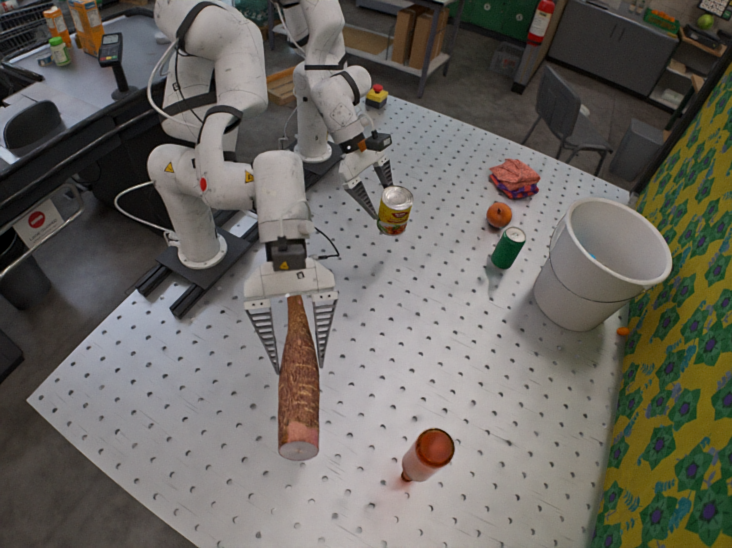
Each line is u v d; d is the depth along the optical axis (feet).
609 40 12.810
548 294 3.284
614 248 3.339
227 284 3.267
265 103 2.062
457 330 3.230
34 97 4.948
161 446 2.445
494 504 2.447
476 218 4.074
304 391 1.839
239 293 3.227
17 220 4.382
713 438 1.754
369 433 2.661
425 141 4.838
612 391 3.022
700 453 1.797
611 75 13.613
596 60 13.531
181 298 3.023
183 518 2.208
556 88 7.400
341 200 4.021
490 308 3.398
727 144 2.793
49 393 2.534
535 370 3.076
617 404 2.955
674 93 13.346
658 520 1.846
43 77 5.299
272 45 12.352
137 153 5.641
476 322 3.296
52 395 2.529
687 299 2.606
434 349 3.103
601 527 2.317
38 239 4.804
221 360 2.861
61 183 4.787
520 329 3.324
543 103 8.060
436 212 4.061
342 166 2.876
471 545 2.287
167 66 5.713
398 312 3.277
